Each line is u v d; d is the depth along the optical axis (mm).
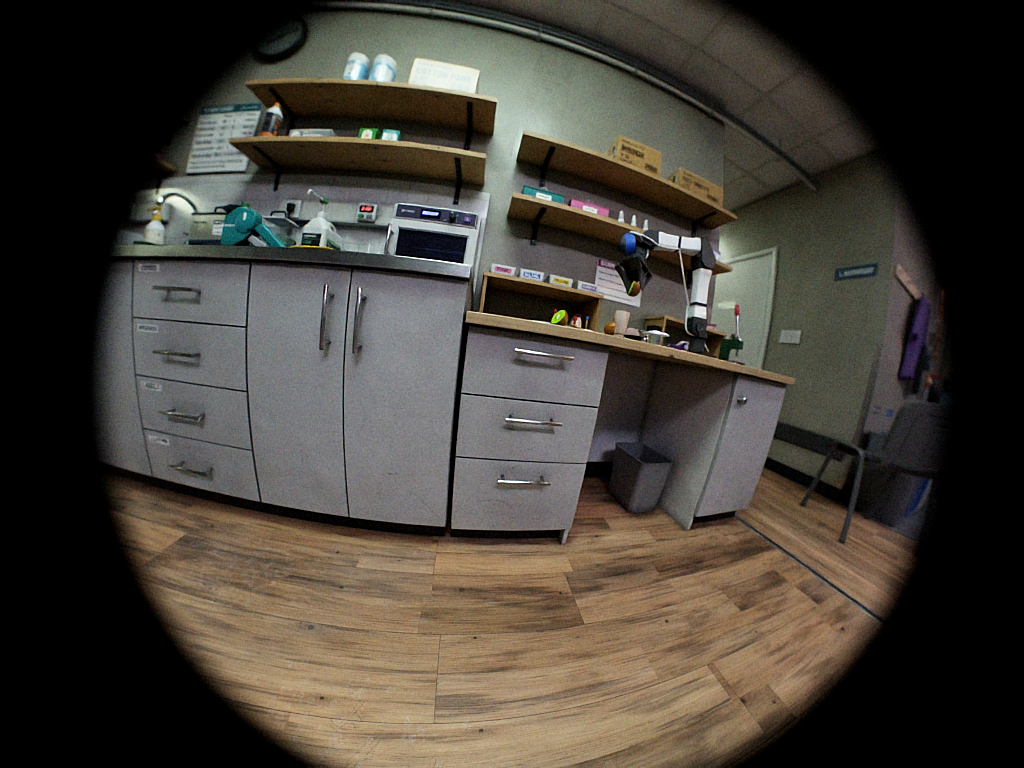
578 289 1071
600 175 1141
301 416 641
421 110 923
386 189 1043
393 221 816
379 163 955
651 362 1425
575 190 1206
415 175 1056
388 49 884
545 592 686
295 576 548
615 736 326
